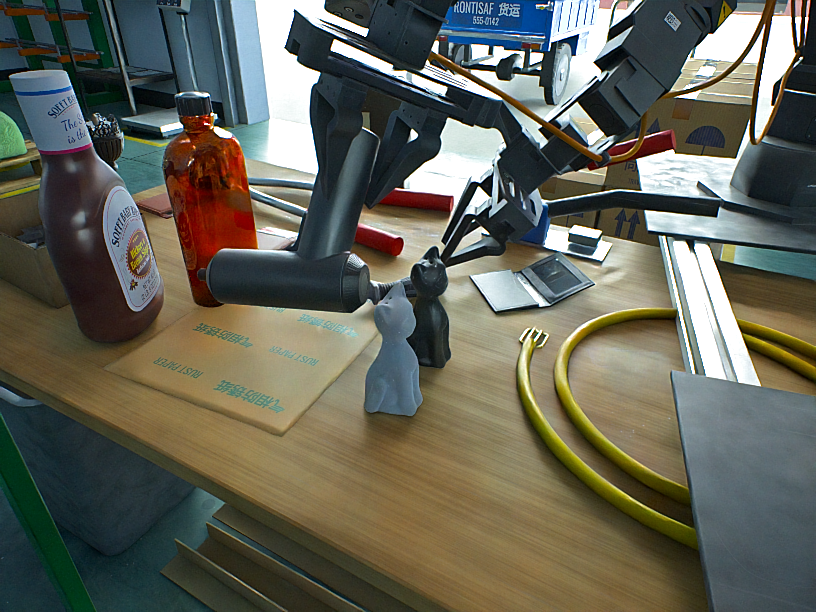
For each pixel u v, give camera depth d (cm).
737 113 160.5
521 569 34.9
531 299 62.2
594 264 71.5
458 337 56.6
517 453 43.2
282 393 48.5
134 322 53.1
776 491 35.0
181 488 125.7
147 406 46.8
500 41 453.3
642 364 53.5
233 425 45.1
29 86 44.0
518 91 564.3
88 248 47.9
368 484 40.3
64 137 46.4
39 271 57.3
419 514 38.2
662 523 36.9
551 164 50.7
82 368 51.0
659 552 36.2
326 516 37.9
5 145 285.5
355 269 42.4
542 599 33.3
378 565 34.9
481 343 55.8
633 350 55.4
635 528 37.7
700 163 94.5
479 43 462.1
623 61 46.9
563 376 49.7
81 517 108.6
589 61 757.0
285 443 43.5
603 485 39.3
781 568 30.5
